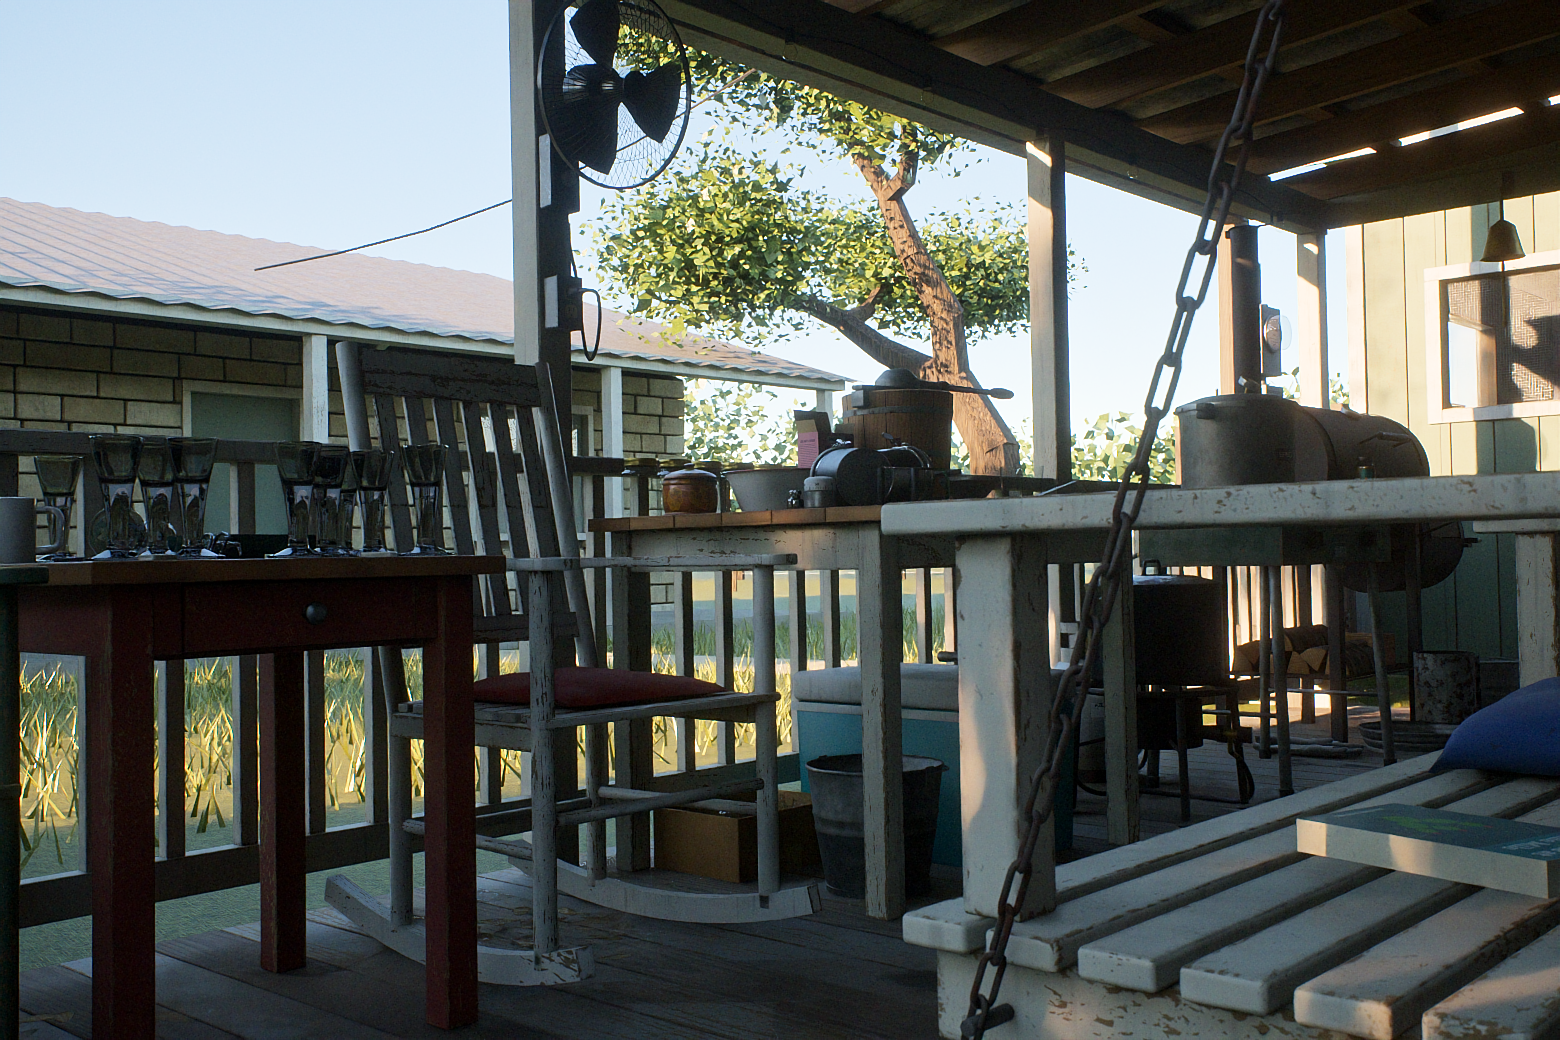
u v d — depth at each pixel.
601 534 3.324
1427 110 5.392
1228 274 6.644
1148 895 0.904
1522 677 1.631
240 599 1.932
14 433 2.398
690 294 14.289
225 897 3.096
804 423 3.487
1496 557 7.384
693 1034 2.101
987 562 0.854
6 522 2.135
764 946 2.565
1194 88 5.334
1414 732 5.043
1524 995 0.695
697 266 13.606
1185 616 3.676
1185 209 6.291
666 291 13.630
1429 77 5.398
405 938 2.540
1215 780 4.310
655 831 3.237
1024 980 0.836
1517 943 0.817
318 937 2.696
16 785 1.693
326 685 8.064
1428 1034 0.670
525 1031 2.131
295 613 1.989
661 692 2.492
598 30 3.022
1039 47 4.335
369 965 2.500
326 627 2.022
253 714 2.703
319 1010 2.255
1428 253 7.608
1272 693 6.411
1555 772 1.291
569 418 3.228
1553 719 1.278
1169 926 0.829
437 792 2.159
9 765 1.694
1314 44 4.985
